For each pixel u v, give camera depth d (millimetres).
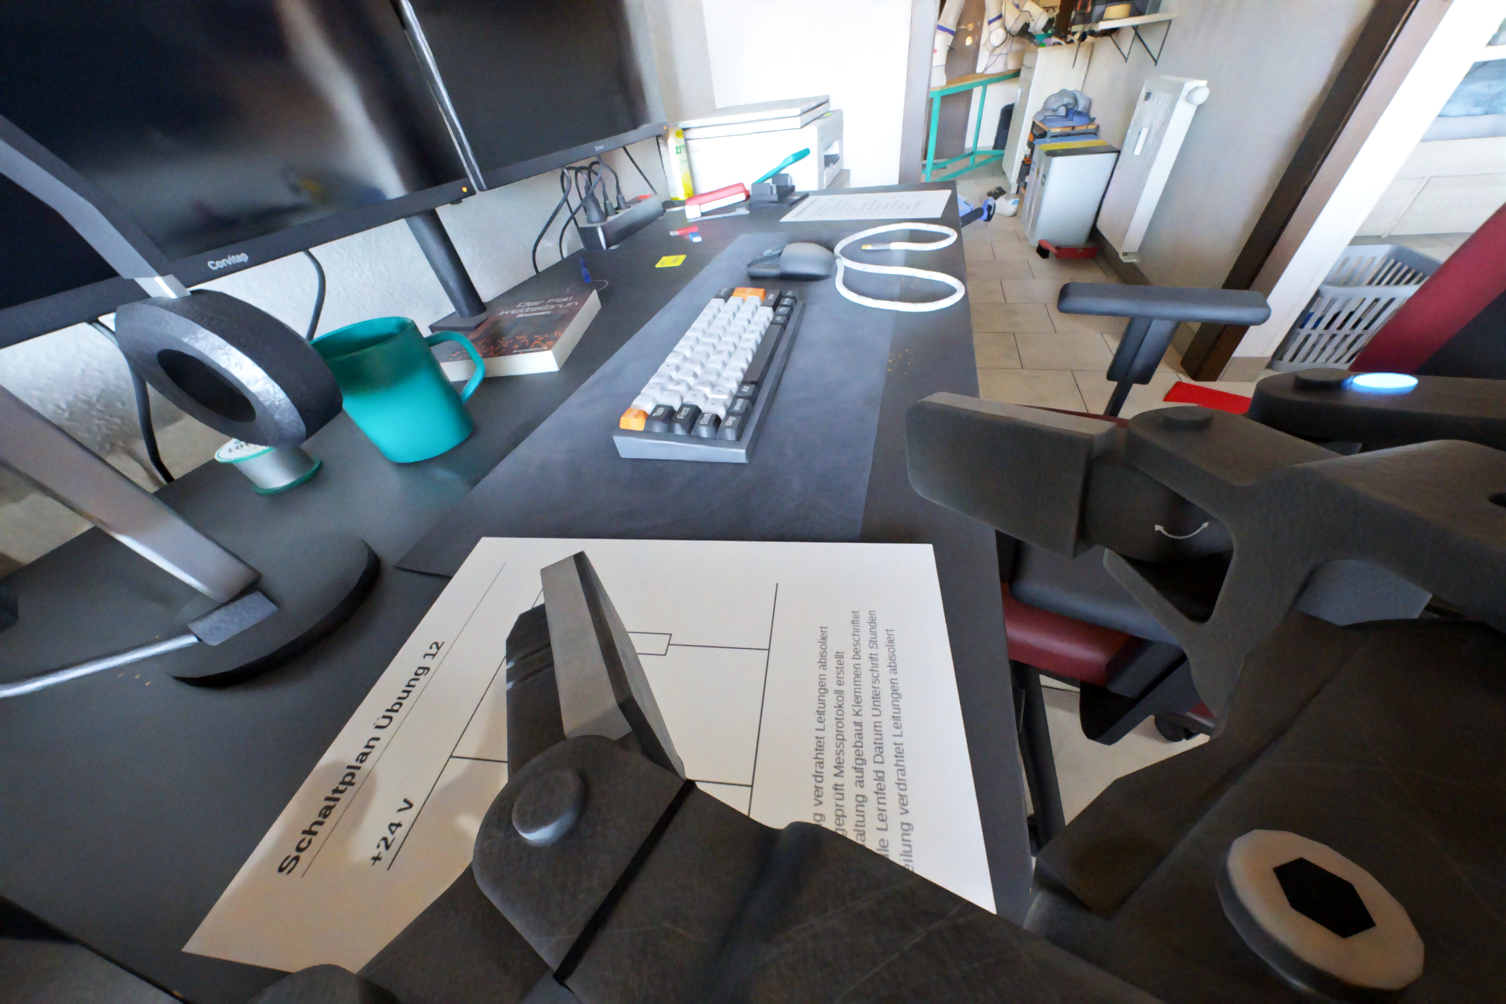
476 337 548
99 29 280
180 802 214
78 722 250
